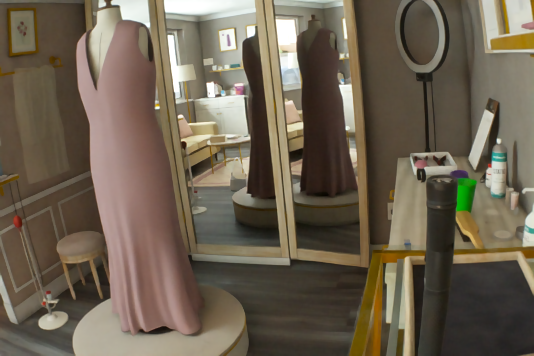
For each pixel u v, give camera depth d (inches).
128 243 71.78
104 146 68.70
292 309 94.80
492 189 53.08
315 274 109.88
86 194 123.98
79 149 121.09
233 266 119.92
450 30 90.31
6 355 78.92
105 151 68.81
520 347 16.40
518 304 19.92
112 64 64.51
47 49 105.90
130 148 68.23
